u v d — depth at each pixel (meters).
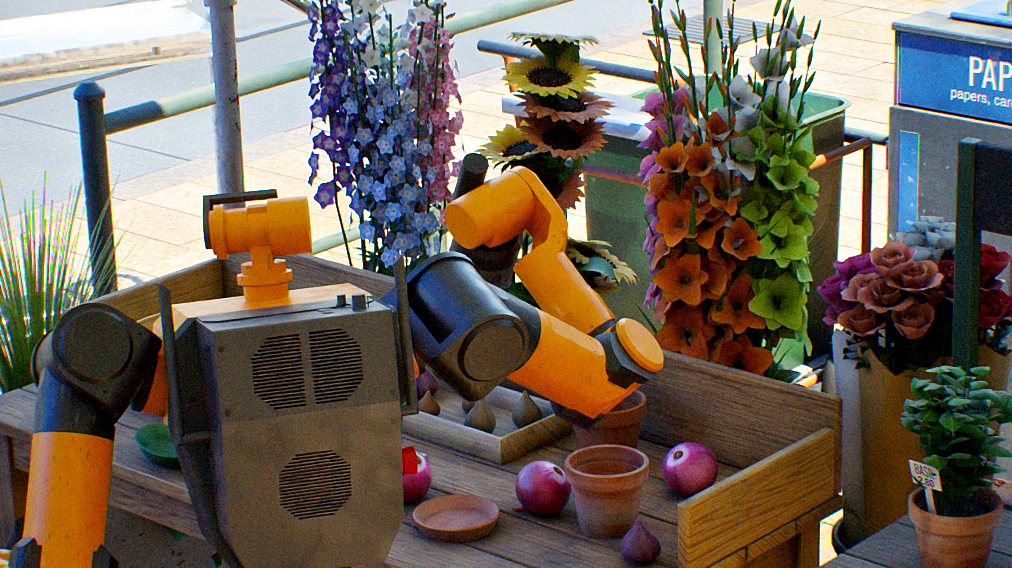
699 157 3.668
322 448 2.848
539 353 3.086
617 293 5.659
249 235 2.980
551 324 3.111
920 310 3.484
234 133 4.372
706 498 3.308
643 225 5.552
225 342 2.796
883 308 3.475
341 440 2.851
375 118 4.117
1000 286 3.516
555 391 3.137
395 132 4.090
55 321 4.530
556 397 3.152
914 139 5.288
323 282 4.119
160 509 3.732
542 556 3.391
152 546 4.602
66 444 2.877
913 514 3.122
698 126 3.674
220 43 4.319
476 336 2.965
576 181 3.941
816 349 5.748
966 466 3.060
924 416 3.071
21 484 3.971
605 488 3.391
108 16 5.922
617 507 3.412
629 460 3.478
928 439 3.078
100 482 2.889
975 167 3.243
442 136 4.195
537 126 3.927
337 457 2.857
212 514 2.927
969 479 3.090
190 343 2.901
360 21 4.082
